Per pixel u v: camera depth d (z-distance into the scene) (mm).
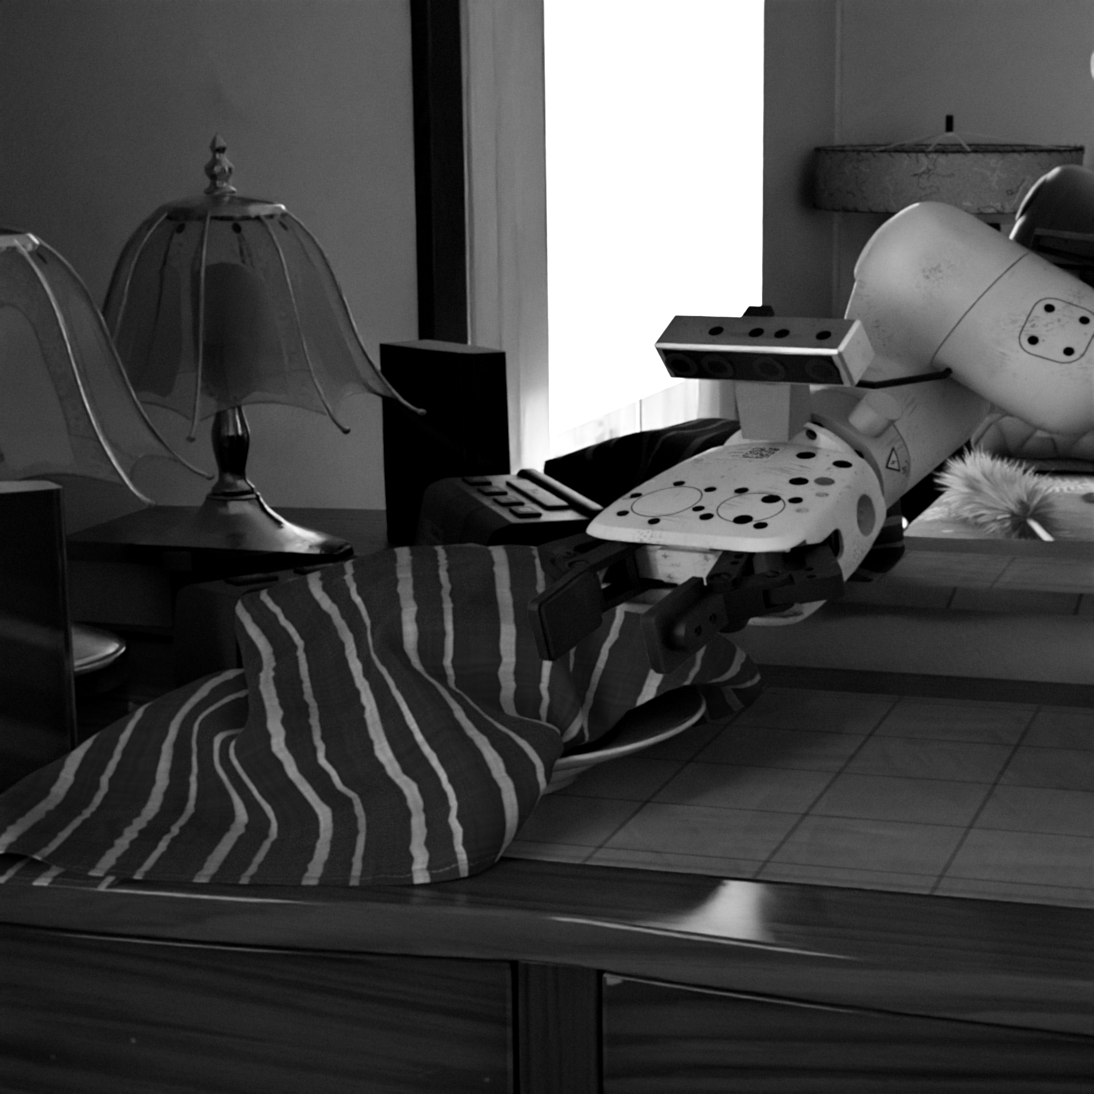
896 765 1276
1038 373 1107
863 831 1164
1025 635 1481
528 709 1201
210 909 1087
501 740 1144
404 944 1072
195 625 1377
